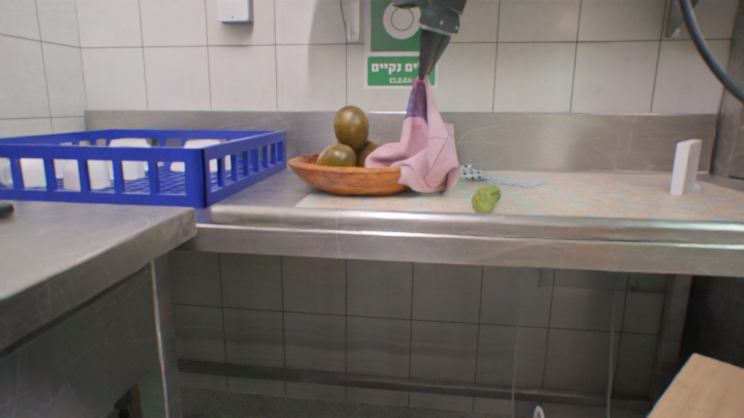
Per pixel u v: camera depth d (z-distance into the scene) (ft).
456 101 4.223
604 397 4.364
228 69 4.445
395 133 4.264
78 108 4.605
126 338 1.849
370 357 4.854
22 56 3.940
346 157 2.926
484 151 4.189
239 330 4.999
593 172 3.996
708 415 1.252
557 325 4.515
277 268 4.792
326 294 4.776
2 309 1.157
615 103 4.045
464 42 4.113
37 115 4.112
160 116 4.536
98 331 1.682
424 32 2.659
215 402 5.213
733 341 3.612
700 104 3.957
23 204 2.189
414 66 4.210
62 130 4.406
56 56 4.306
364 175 2.694
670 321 4.107
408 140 2.834
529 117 4.078
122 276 1.630
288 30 4.297
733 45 3.758
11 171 2.684
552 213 2.477
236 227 2.212
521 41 4.048
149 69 4.551
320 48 4.291
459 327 4.655
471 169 3.568
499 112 4.113
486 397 4.510
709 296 3.917
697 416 1.248
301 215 2.155
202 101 4.543
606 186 3.271
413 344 4.759
